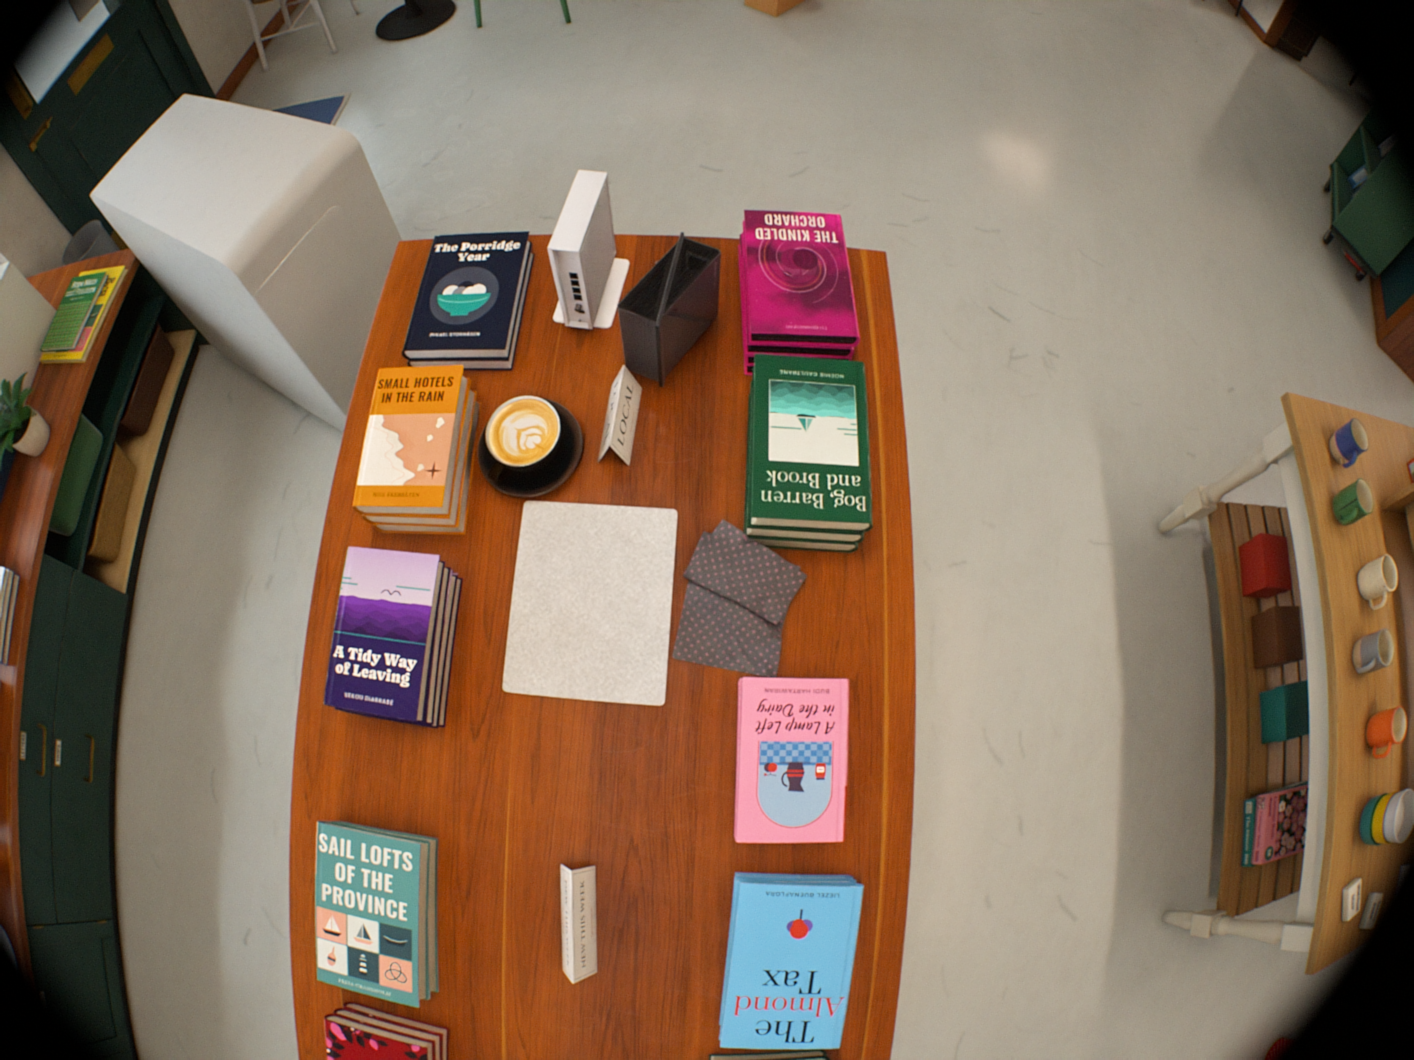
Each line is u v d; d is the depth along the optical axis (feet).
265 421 6.523
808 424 3.297
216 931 4.831
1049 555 6.089
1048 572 6.037
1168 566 6.044
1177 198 7.798
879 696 3.270
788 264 3.589
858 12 8.864
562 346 3.874
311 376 5.045
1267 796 4.258
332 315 4.860
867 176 7.557
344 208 4.385
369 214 4.660
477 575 3.455
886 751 3.183
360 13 9.143
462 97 8.094
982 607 5.938
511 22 8.728
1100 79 8.686
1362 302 7.501
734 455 3.664
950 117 8.016
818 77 8.200
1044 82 8.488
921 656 5.806
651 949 2.877
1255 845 4.222
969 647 5.825
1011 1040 4.599
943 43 8.667
